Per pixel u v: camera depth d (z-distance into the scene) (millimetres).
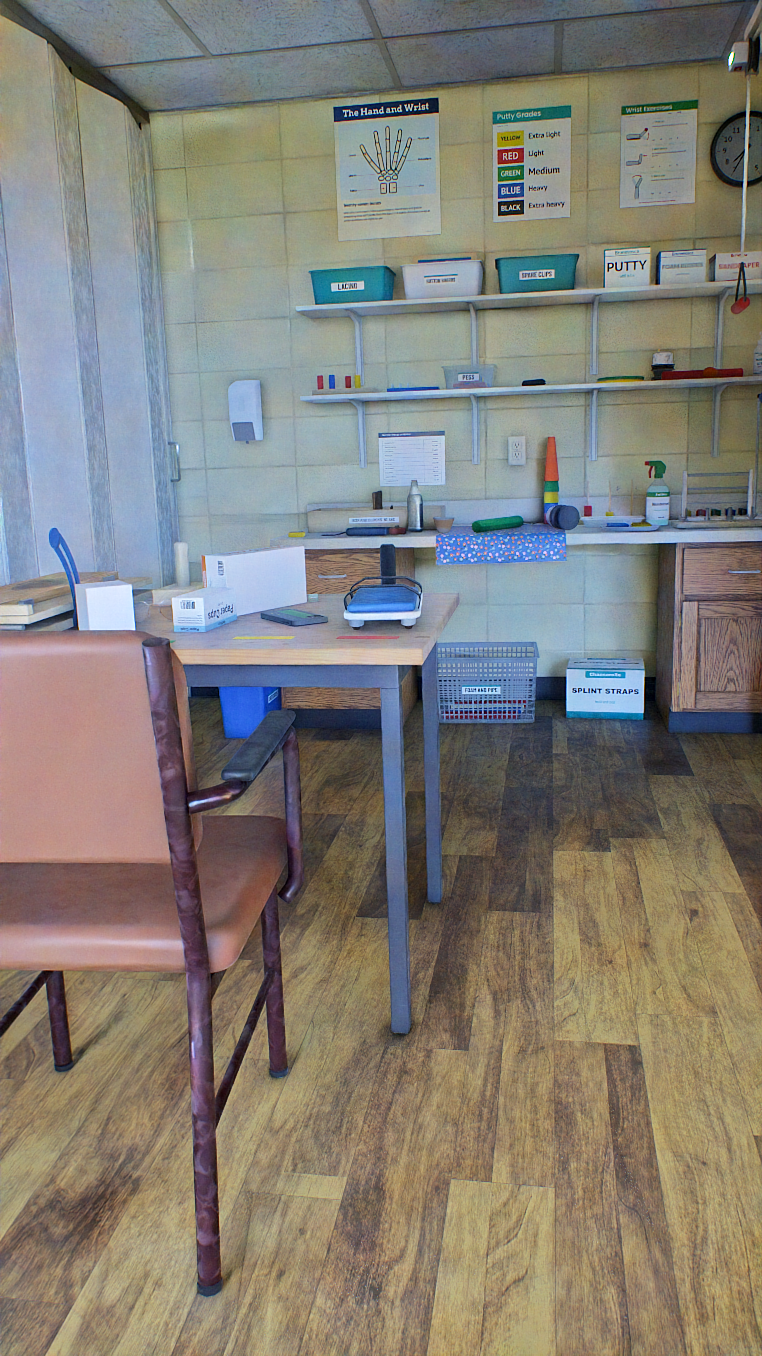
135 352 3957
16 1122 1670
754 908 2354
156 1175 1535
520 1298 1290
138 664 1141
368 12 3287
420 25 3410
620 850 2721
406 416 4252
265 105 4087
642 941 2214
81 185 3598
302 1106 1687
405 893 1823
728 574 3587
